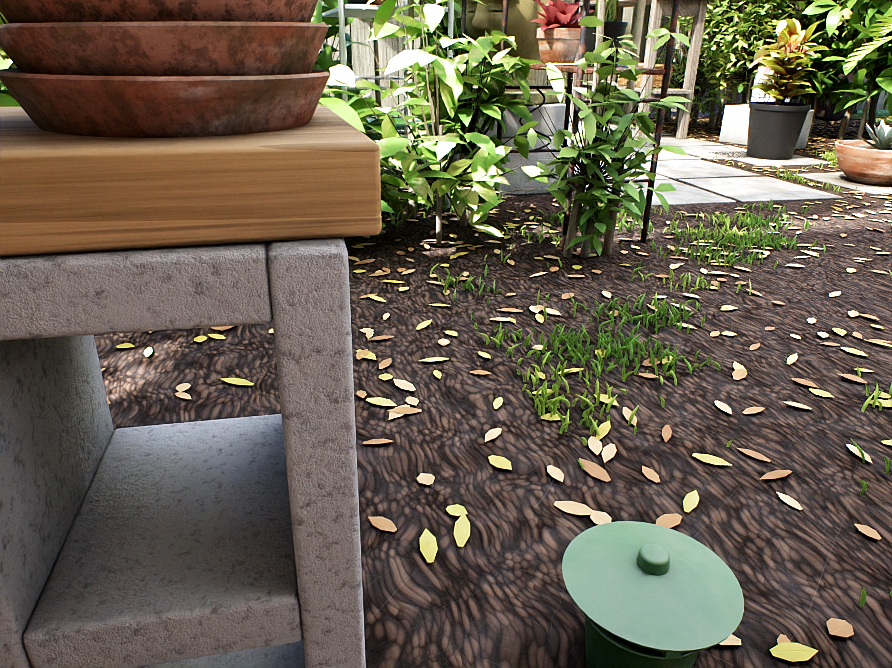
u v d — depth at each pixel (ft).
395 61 4.546
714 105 13.870
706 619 1.538
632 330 3.705
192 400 3.074
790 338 3.847
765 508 2.415
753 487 2.530
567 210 5.109
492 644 1.847
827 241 5.828
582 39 4.882
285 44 0.907
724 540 2.254
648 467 2.640
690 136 12.597
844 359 3.596
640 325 3.992
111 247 0.825
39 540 1.100
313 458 0.982
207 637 1.078
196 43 0.825
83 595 1.082
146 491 1.334
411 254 5.267
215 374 3.318
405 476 2.560
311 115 1.050
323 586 1.082
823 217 6.670
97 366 1.463
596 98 4.608
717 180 8.406
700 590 1.602
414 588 2.033
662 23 15.578
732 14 11.507
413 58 4.522
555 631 1.892
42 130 0.927
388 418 2.954
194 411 2.983
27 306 0.816
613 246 5.571
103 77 0.811
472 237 5.762
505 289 4.544
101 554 1.169
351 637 1.139
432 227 6.056
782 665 1.798
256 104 0.901
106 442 1.489
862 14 10.683
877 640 1.879
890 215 6.801
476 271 4.897
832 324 4.055
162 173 0.807
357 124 4.819
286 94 0.929
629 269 4.999
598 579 1.639
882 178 8.099
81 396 1.349
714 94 13.822
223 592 1.093
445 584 2.050
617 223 6.063
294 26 0.901
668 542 1.760
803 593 2.038
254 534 1.223
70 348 1.306
